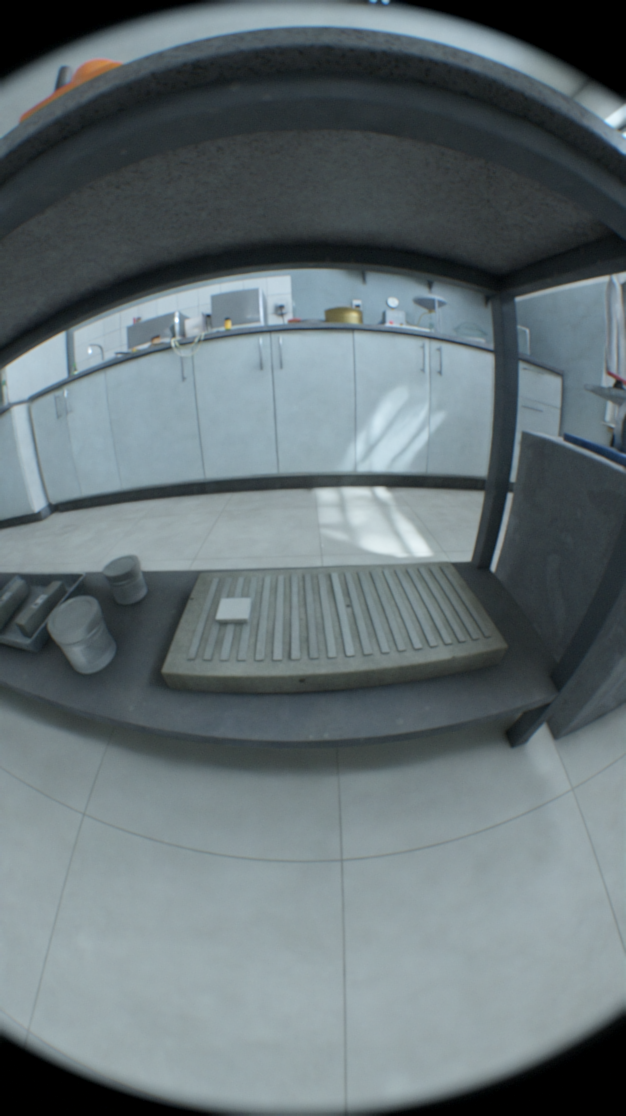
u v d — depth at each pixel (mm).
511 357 389
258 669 384
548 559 481
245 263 337
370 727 338
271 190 161
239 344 1250
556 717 391
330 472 1608
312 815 365
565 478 406
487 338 1550
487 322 1480
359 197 171
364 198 172
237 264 337
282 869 280
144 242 224
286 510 1435
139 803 358
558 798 272
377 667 376
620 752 276
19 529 1601
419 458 1528
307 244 314
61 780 352
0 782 287
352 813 363
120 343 1617
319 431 1480
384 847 300
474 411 1366
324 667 383
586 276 140
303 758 463
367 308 1549
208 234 249
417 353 1240
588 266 119
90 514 1642
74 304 335
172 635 496
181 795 387
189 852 293
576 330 881
